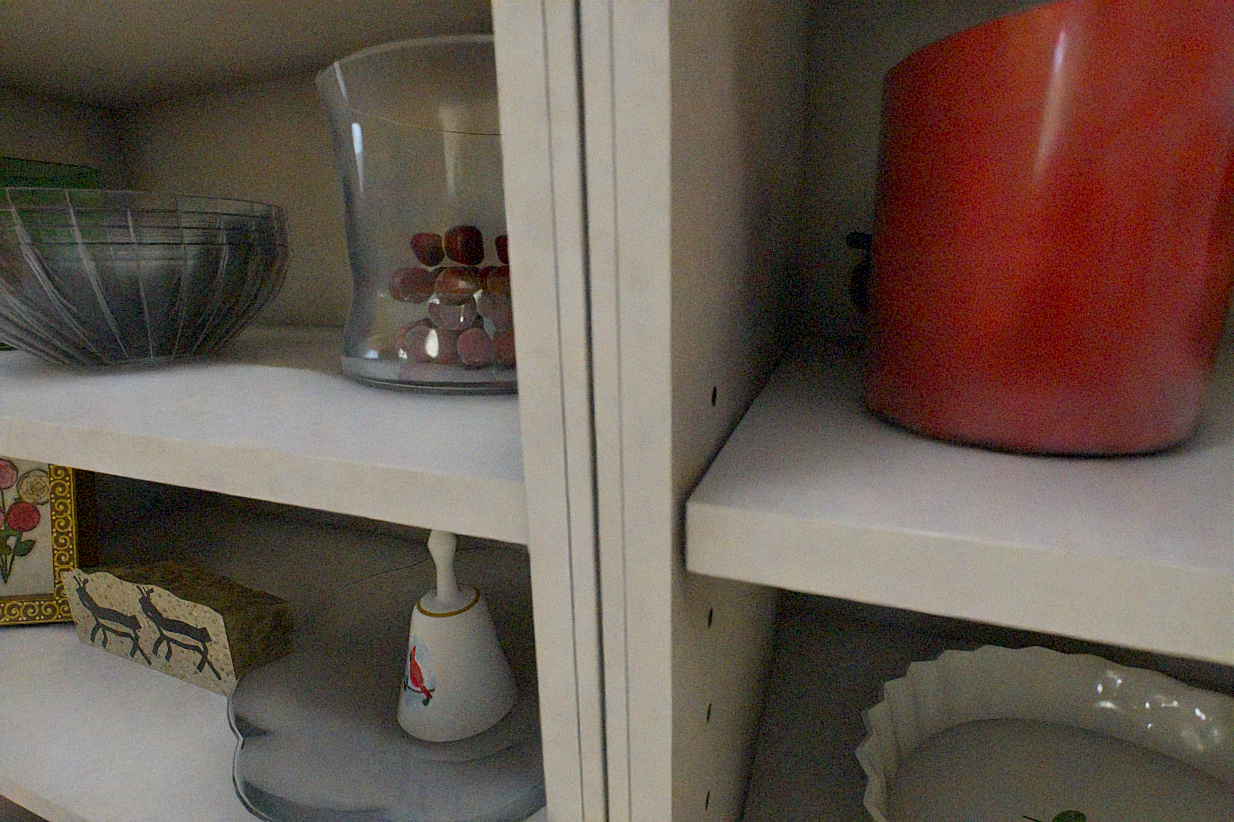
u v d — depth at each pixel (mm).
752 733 293
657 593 122
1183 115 114
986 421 140
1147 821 247
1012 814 252
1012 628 369
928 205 142
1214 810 251
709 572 121
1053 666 301
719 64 130
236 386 253
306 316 524
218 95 500
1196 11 110
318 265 505
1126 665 350
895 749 275
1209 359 132
